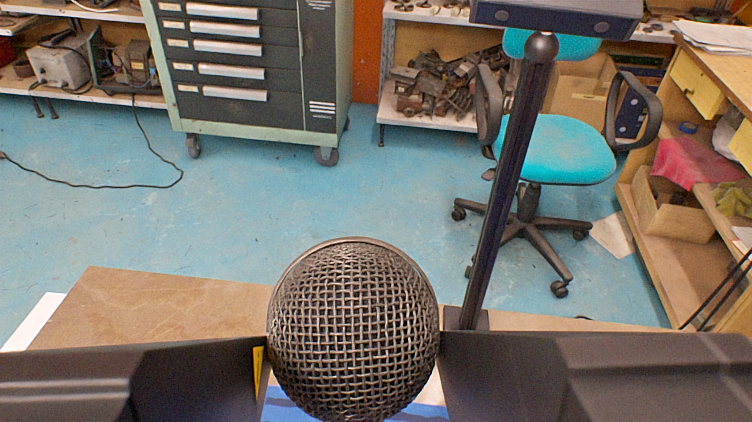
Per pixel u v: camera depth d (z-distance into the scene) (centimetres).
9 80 251.7
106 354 5.8
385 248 15.6
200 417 7.9
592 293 183.3
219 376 9.0
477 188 229.7
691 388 5.7
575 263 195.0
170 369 6.6
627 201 206.7
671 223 184.9
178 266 183.7
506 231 189.3
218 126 222.7
